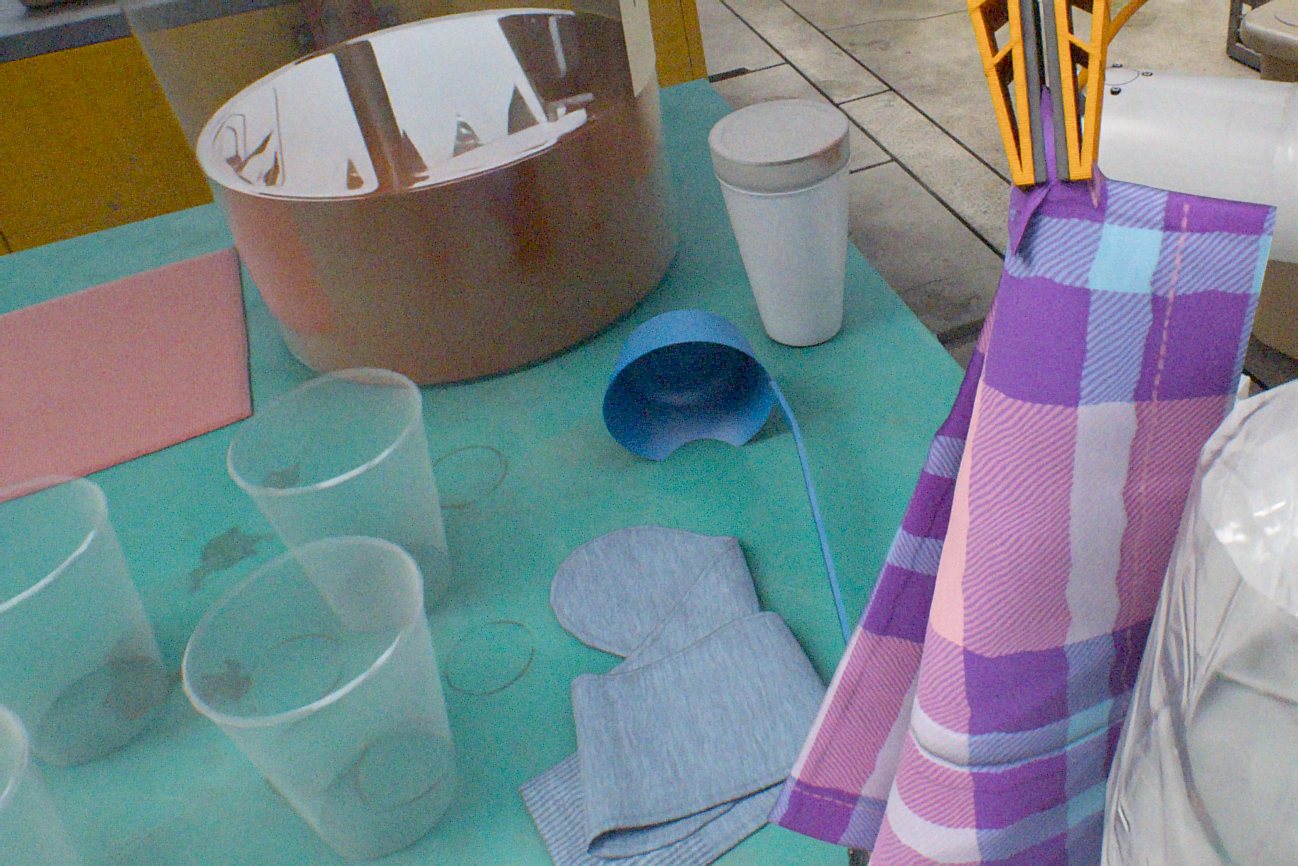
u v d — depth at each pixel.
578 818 0.409
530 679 0.466
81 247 0.824
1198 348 0.186
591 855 0.391
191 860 0.412
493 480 0.570
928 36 2.936
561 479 0.566
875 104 2.617
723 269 0.717
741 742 0.422
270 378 0.663
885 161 2.380
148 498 0.583
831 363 0.625
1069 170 0.173
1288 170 0.469
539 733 0.444
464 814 0.417
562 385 0.631
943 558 0.219
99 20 1.037
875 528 0.518
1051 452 0.193
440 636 0.489
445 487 0.569
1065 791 0.237
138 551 0.551
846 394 0.601
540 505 0.552
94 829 0.426
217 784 0.438
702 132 0.889
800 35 3.026
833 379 0.613
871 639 0.262
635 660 0.463
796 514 0.530
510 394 0.628
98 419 0.643
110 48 1.050
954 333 1.868
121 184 1.107
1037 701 0.220
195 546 0.550
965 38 2.901
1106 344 0.183
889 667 0.266
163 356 0.691
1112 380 0.187
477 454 0.588
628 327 0.673
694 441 0.581
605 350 0.655
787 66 2.855
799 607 0.484
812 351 0.636
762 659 0.445
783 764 0.415
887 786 0.285
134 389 0.664
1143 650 0.224
